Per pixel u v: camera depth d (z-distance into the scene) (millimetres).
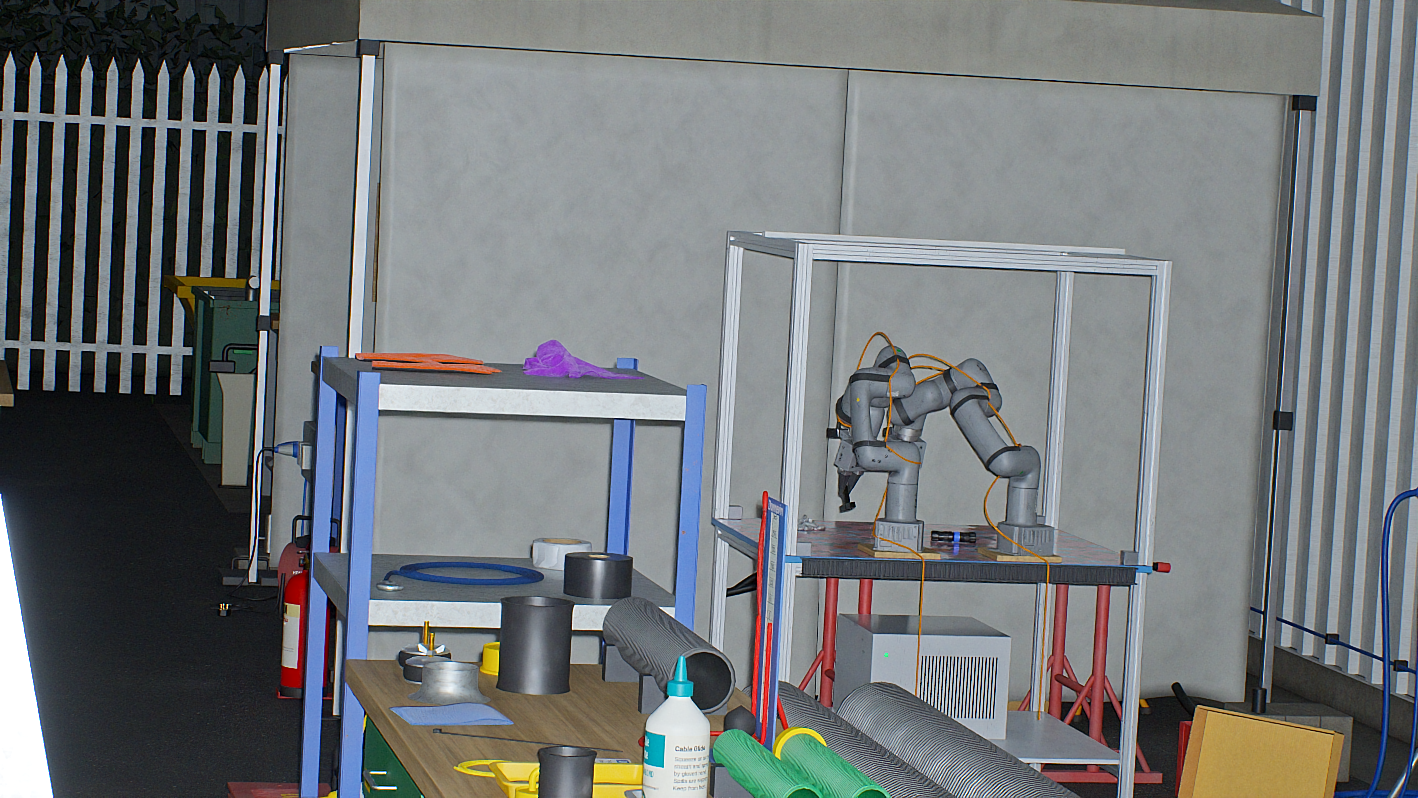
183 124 21541
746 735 5036
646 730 4634
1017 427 11060
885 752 5799
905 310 10947
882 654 9415
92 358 23509
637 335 10770
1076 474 11110
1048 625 10011
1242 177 11146
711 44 10673
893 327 10944
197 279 21408
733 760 4946
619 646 5960
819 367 10904
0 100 23086
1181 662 11242
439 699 5662
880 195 10898
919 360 10971
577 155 10680
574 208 10693
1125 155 11062
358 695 5879
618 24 10606
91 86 21402
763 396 10872
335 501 12890
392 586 6229
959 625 9666
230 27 23268
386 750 5731
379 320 10594
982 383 9245
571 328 10724
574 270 10710
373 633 10670
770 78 10785
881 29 10783
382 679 5876
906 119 10896
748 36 10699
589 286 10724
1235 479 11217
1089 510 11128
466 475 10692
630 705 5747
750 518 9837
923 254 9005
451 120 10600
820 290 10883
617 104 10694
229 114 23567
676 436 10825
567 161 10675
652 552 10841
